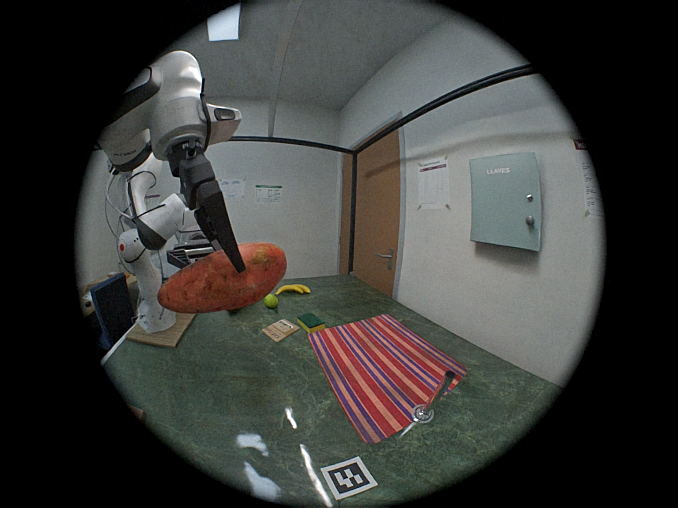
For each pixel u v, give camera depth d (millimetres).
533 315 294
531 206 285
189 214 273
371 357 421
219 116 125
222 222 127
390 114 971
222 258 158
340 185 1812
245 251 180
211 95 979
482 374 260
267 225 1654
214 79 756
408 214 956
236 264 155
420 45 475
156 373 160
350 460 117
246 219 1543
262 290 196
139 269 263
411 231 942
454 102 507
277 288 935
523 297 352
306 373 352
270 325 554
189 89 76
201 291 129
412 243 938
